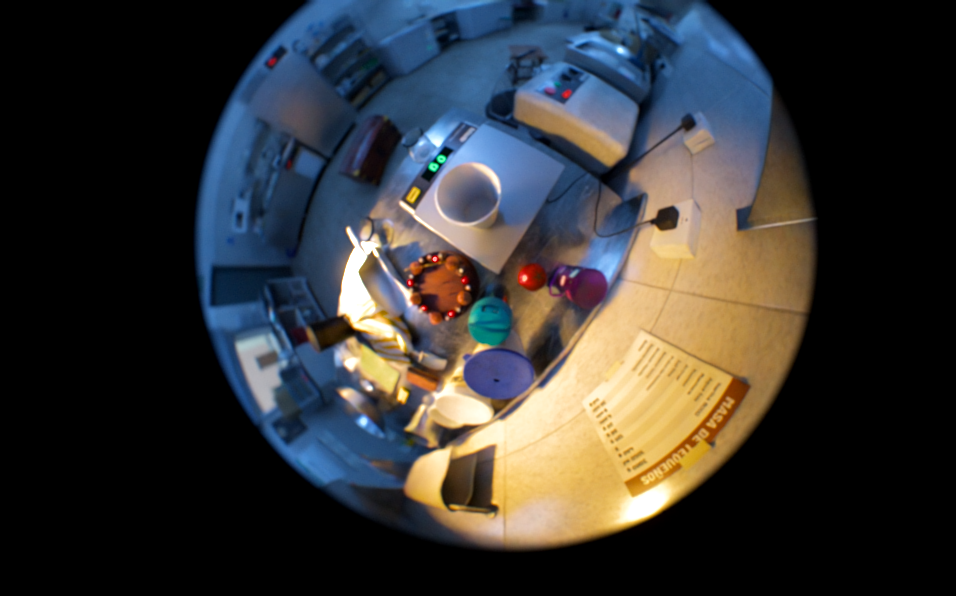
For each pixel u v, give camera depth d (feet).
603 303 1.048
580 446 0.288
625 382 0.445
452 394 0.852
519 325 1.343
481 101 4.571
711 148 0.362
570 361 0.934
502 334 0.743
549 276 1.369
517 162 1.165
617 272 1.044
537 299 1.357
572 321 1.169
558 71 1.280
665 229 0.614
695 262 0.446
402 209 1.404
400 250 1.381
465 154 1.170
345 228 4.306
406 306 1.341
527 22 5.451
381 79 4.232
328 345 0.802
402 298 1.346
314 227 4.316
